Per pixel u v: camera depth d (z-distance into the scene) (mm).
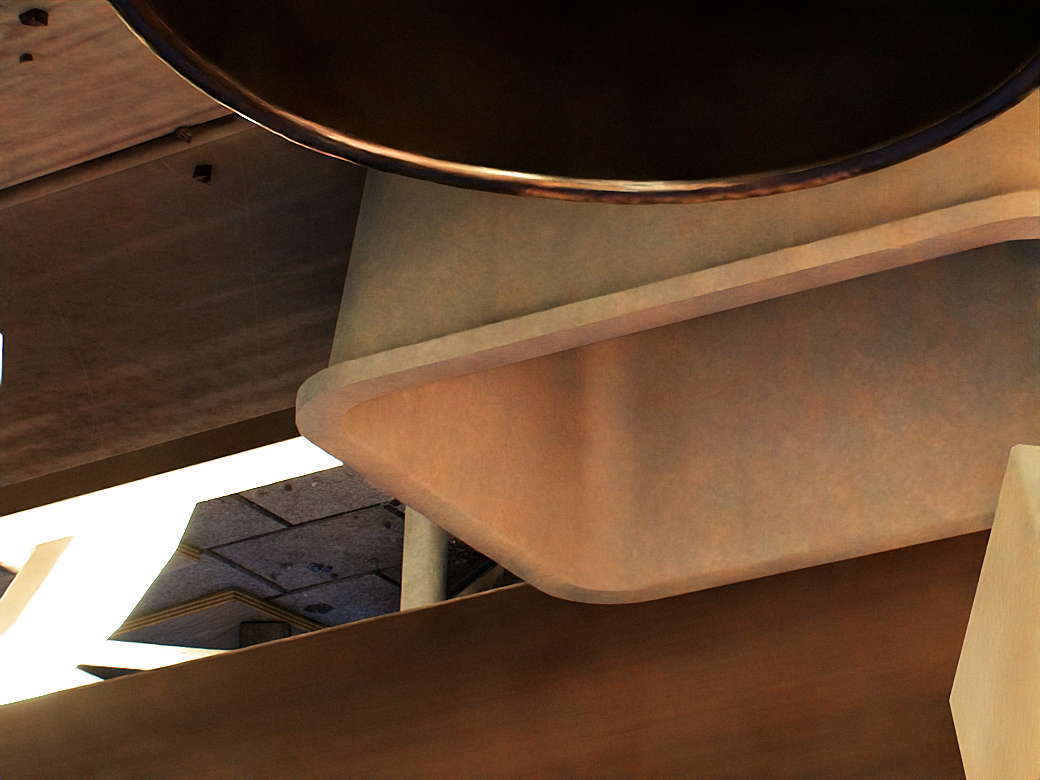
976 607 139
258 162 463
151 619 3121
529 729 551
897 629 524
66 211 474
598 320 394
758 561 486
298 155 462
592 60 329
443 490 450
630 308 393
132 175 465
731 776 527
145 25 285
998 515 136
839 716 522
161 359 529
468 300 412
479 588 3039
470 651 565
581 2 333
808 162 319
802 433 490
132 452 627
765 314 500
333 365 419
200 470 619
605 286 402
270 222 483
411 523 2548
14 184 465
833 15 328
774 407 494
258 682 585
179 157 461
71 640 715
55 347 521
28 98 439
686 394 502
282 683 582
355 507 2890
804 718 525
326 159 464
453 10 326
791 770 522
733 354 500
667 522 495
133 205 474
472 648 565
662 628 547
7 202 473
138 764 591
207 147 458
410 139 313
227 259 494
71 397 542
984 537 524
